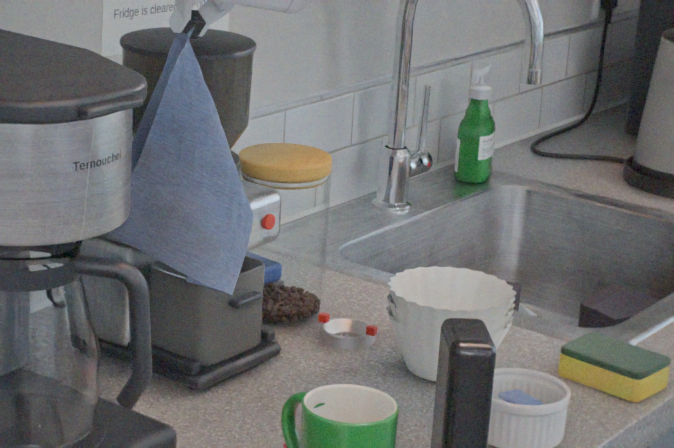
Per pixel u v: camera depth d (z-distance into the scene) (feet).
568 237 7.438
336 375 5.339
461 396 4.455
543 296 7.560
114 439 4.470
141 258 5.249
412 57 7.452
